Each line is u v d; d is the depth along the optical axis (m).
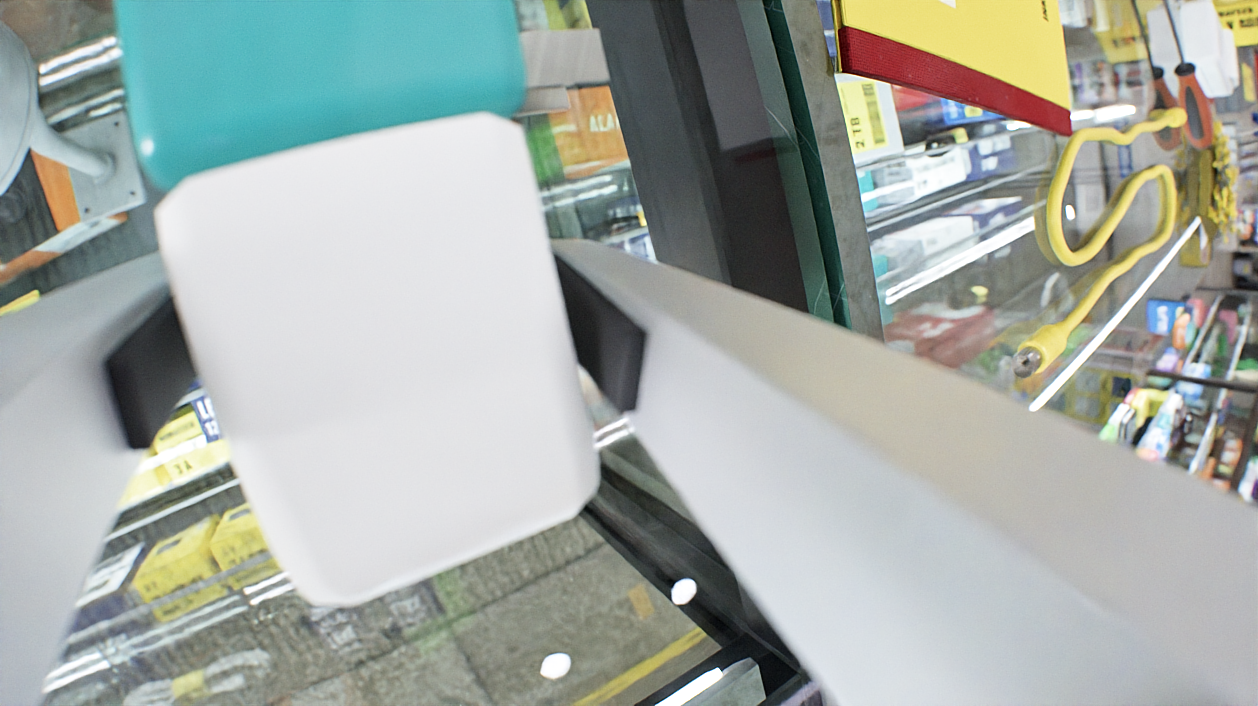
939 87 0.135
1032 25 0.162
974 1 0.142
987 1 0.145
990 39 0.148
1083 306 0.198
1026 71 0.161
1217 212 0.354
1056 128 0.176
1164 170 0.266
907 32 0.127
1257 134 5.159
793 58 0.116
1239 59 0.449
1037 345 0.174
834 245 0.129
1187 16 0.306
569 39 0.058
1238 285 6.301
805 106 0.119
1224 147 0.337
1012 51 0.155
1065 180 0.180
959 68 0.140
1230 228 0.361
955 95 0.140
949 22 0.136
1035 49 0.164
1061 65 0.176
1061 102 0.178
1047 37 0.169
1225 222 0.346
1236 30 0.331
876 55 0.122
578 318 0.052
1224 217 0.347
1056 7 0.172
